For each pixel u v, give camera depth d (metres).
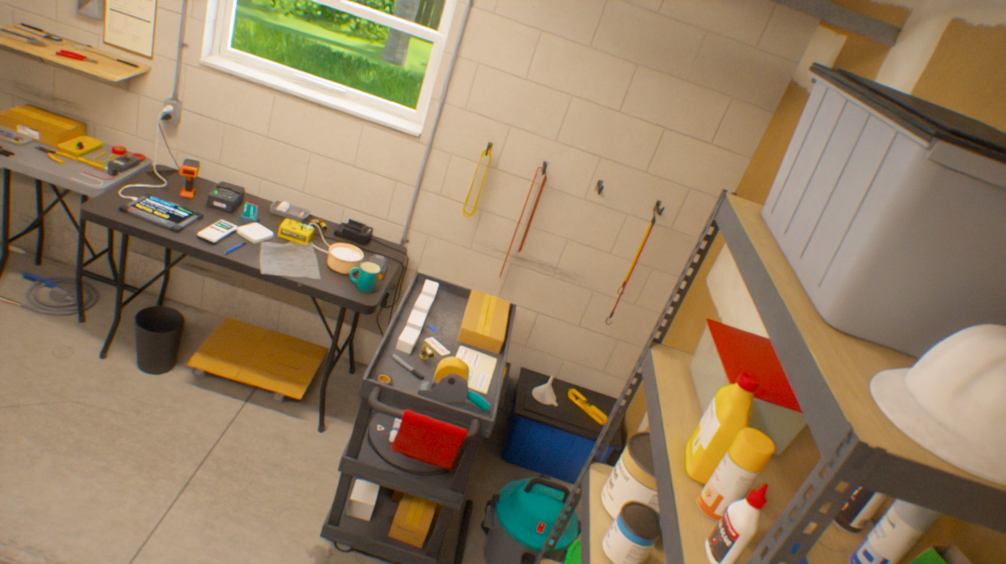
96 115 3.099
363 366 3.511
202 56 2.931
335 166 3.072
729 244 1.403
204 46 2.918
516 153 2.947
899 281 0.990
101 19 2.899
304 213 3.098
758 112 2.751
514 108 2.863
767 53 2.649
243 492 2.627
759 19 2.599
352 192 3.118
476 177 3.016
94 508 2.372
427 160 3.008
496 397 2.220
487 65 2.798
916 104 1.116
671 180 2.918
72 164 2.875
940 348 0.875
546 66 2.772
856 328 1.038
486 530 2.753
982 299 0.983
